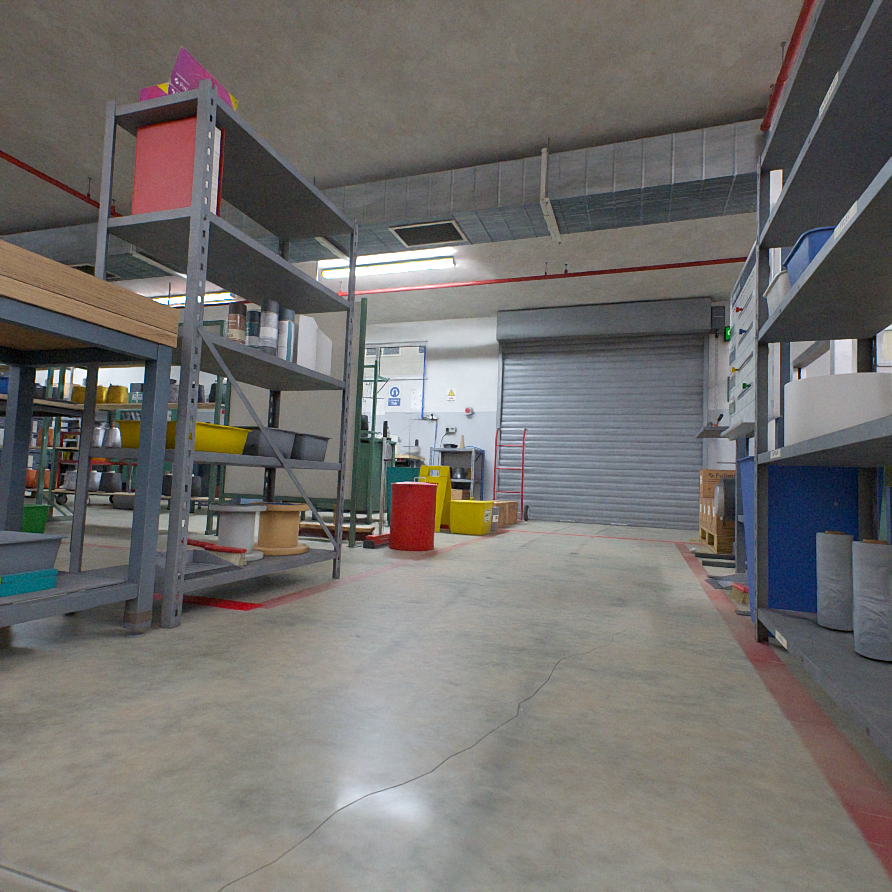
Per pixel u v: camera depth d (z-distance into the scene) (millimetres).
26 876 596
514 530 5212
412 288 5914
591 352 6824
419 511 3410
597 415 6721
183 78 1824
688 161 3287
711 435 3602
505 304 6789
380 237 4182
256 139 1833
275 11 2679
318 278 6169
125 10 2725
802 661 1189
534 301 6637
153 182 1743
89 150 3914
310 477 3600
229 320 2106
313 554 2229
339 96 3236
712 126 3376
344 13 2670
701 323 6235
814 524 1663
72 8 2734
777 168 1727
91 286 1294
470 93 3164
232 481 3799
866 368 1619
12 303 1145
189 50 2950
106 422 9341
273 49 2912
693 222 4564
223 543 2003
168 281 6492
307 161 3905
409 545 3389
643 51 2826
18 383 1640
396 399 7666
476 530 4591
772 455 1461
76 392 4453
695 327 6252
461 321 7441
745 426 2281
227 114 1710
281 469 3677
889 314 1408
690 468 6324
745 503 1903
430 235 4358
